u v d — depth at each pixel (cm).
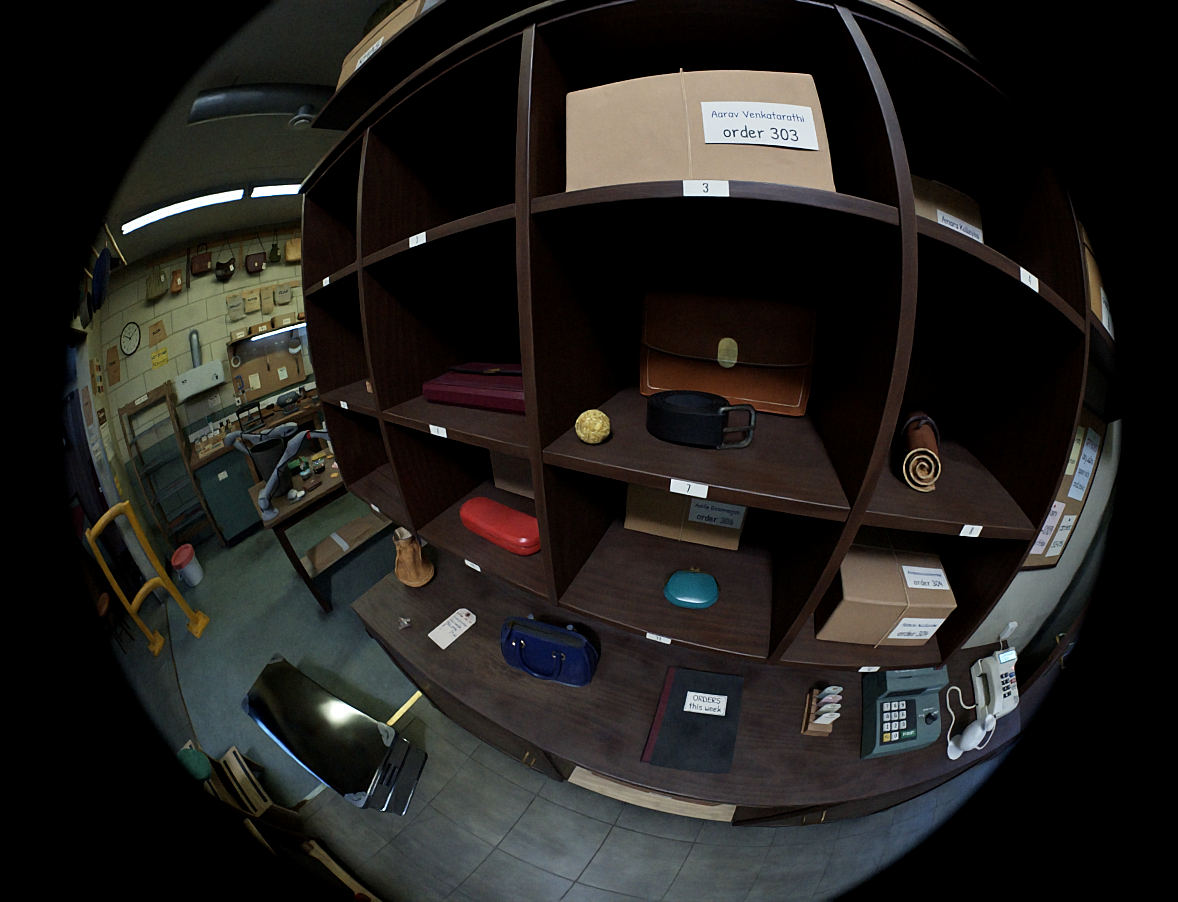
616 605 38.0
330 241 46.6
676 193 17.9
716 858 34.5
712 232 27.9
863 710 34.9
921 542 28.7
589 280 33.7
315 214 41.0
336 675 104.7
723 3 8.6
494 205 50.5
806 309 31.8
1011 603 21.8
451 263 47.3
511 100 28.2
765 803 24.2
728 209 19.2
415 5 16.0
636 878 31.2
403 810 48.7
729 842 40.9
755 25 10.4
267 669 67.5
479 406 40.1
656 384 42.6
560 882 29.7
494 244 35.0
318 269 46.2
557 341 30.0
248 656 85.6
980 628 28.6
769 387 36.6
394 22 18.7
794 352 33.7
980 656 24.9
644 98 17.3
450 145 38.5
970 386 25.2
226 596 115.3
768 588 37.9
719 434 28.6
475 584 82.0
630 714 48.7
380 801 42.2
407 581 76.6
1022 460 12.9
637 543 49.0
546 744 42.3
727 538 45.6
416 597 74.9
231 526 162.4
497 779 76.5
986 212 12.7
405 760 66.1
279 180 117.0
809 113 12.4
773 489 23.1
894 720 25.5
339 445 59.0
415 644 61.0
